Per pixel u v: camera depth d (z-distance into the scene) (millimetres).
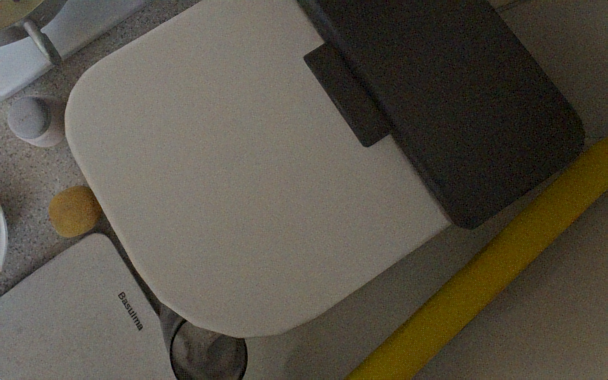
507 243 332
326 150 306
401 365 313
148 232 295
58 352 534
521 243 329
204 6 327
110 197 300
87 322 541
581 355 280
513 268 325
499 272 324
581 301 310
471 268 331
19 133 499
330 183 301
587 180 338
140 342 536
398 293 443
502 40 300
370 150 306
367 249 293
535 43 411
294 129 309
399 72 296
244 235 295
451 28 302
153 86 315
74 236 554
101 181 302
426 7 305
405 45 299
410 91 293
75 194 552
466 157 284
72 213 543
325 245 293
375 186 301
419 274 446
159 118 311
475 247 425
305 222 296
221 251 293
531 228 332
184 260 292
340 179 302
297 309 285
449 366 336
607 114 396
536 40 408
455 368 331
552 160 283
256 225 296
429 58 297
